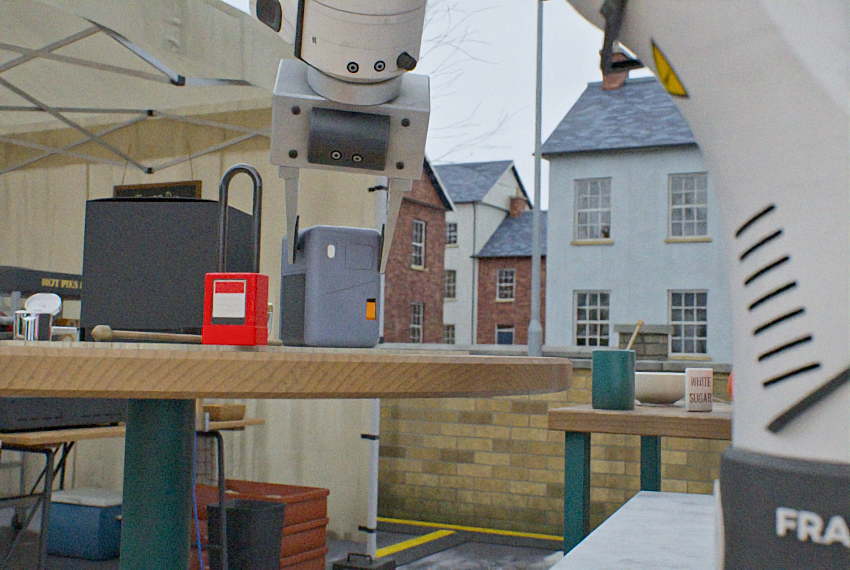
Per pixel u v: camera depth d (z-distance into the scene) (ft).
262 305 2.156
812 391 0.938
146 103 18.839
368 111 2.424
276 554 14.348
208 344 2.165
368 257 2.757
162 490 2.772
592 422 4.832
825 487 0.920
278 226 17.583
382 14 2.235
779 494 0.957
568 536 4.907
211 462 14.612
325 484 16.790
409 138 2.469
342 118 2.406
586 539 3.173
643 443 6.076
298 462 17.064
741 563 1.002
